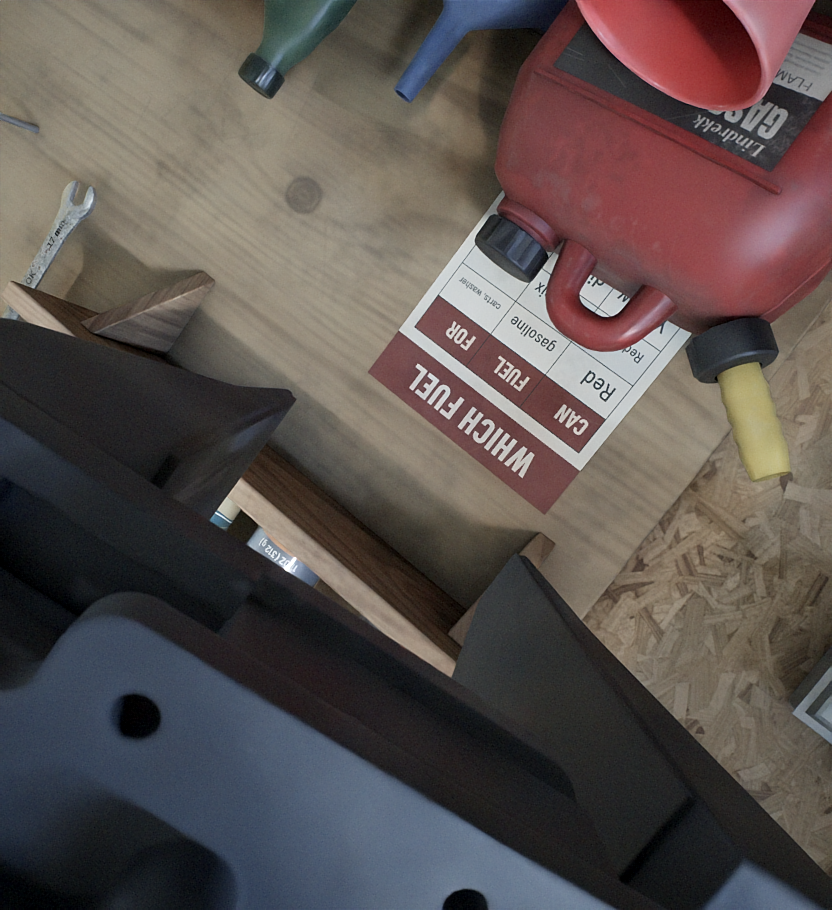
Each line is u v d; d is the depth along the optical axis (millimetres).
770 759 582
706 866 64
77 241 751
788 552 588
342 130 680
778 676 585
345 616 52
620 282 502
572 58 435
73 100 766
